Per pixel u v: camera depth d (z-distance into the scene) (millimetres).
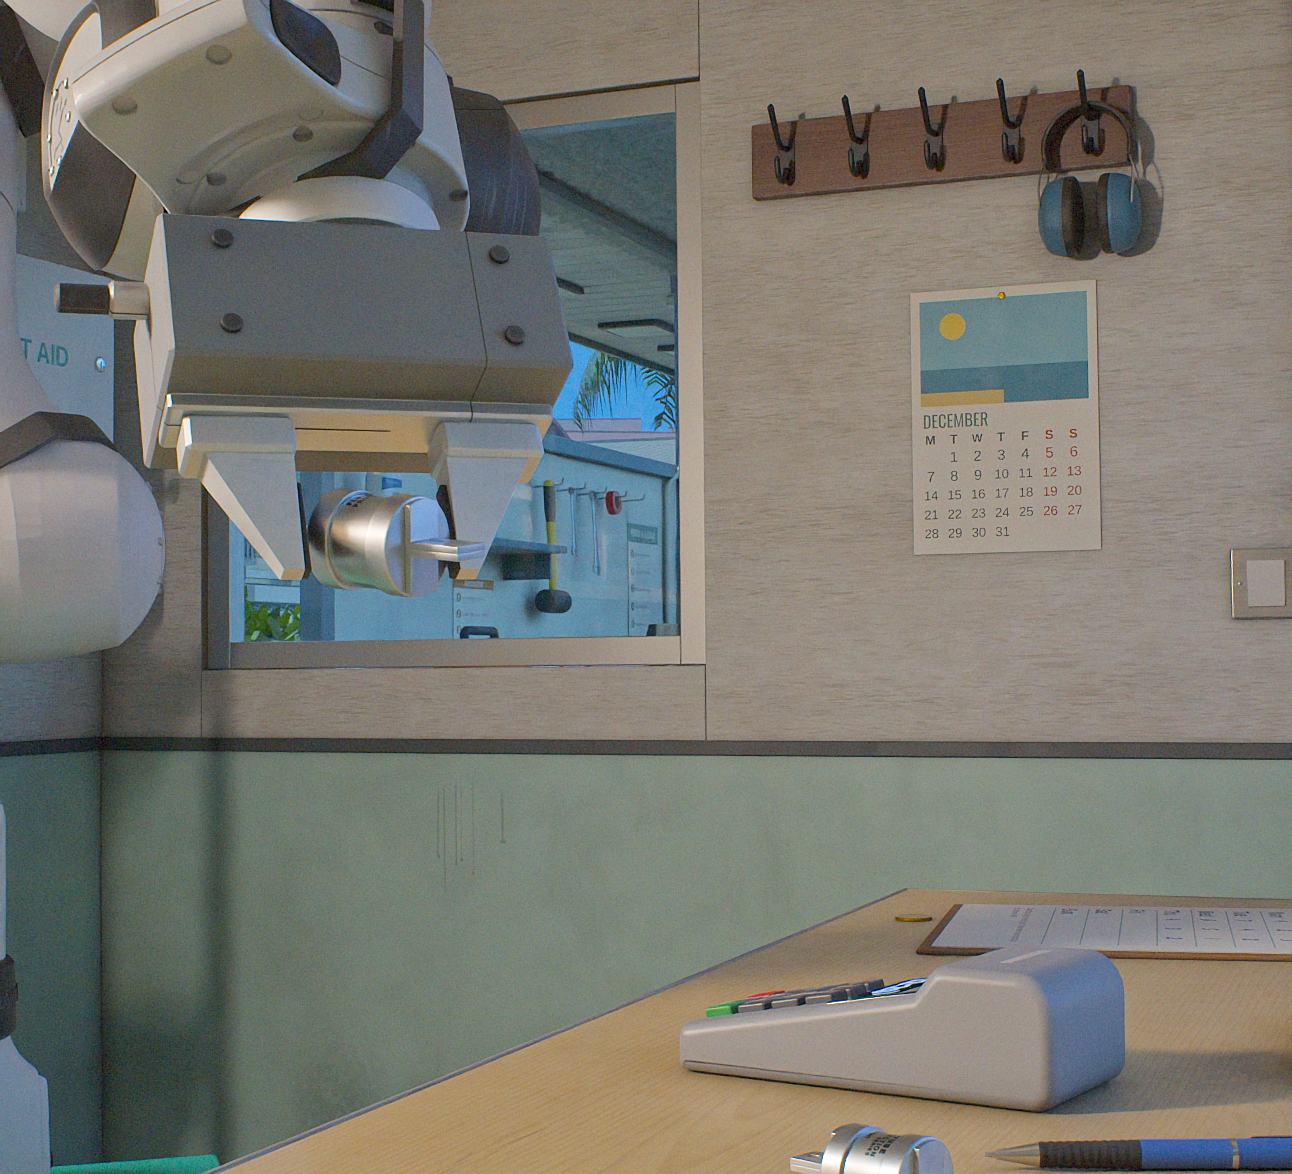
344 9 616
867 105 2658
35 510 916
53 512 919
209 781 2995
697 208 2758
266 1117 2942
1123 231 2461
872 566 2637
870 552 2638
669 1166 689
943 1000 781
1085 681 2531
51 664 2966
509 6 2856
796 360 2683
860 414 2649
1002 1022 767
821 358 2671
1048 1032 759
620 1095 804
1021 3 2587
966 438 2593
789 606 2676
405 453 616
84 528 923
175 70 560
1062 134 2543
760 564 2693
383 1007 2876
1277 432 2455
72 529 921
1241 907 1391
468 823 2836
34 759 2921
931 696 2602
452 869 2843
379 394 586
